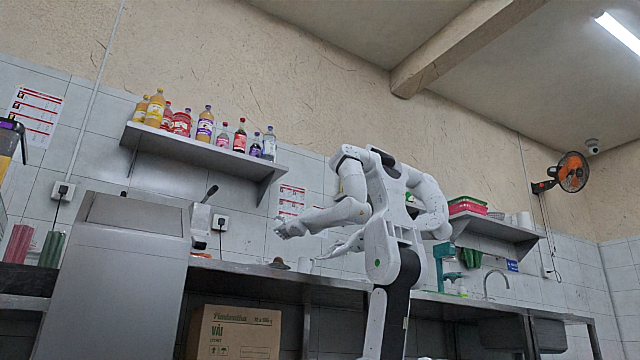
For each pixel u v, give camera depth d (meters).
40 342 0.925
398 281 1.519
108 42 2.349
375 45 3.384
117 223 1.113
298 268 1.966
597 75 3.626
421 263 1.565
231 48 2.806
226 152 2.236
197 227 1.888
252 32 2.955
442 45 3.124
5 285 1.263
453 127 3.908
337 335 2.504
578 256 4.342
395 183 1.734
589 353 3.860
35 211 1.886
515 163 4.294
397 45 3.375
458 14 3.055
